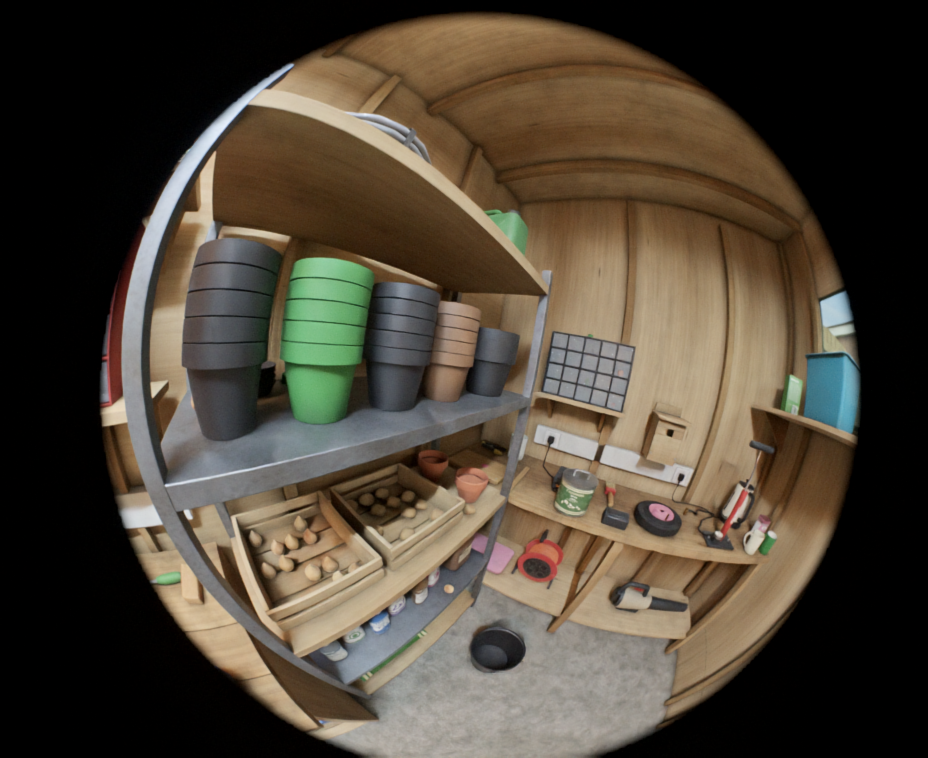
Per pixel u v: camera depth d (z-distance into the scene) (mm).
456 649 708
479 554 958
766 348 559
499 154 780
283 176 138
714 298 732
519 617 962
